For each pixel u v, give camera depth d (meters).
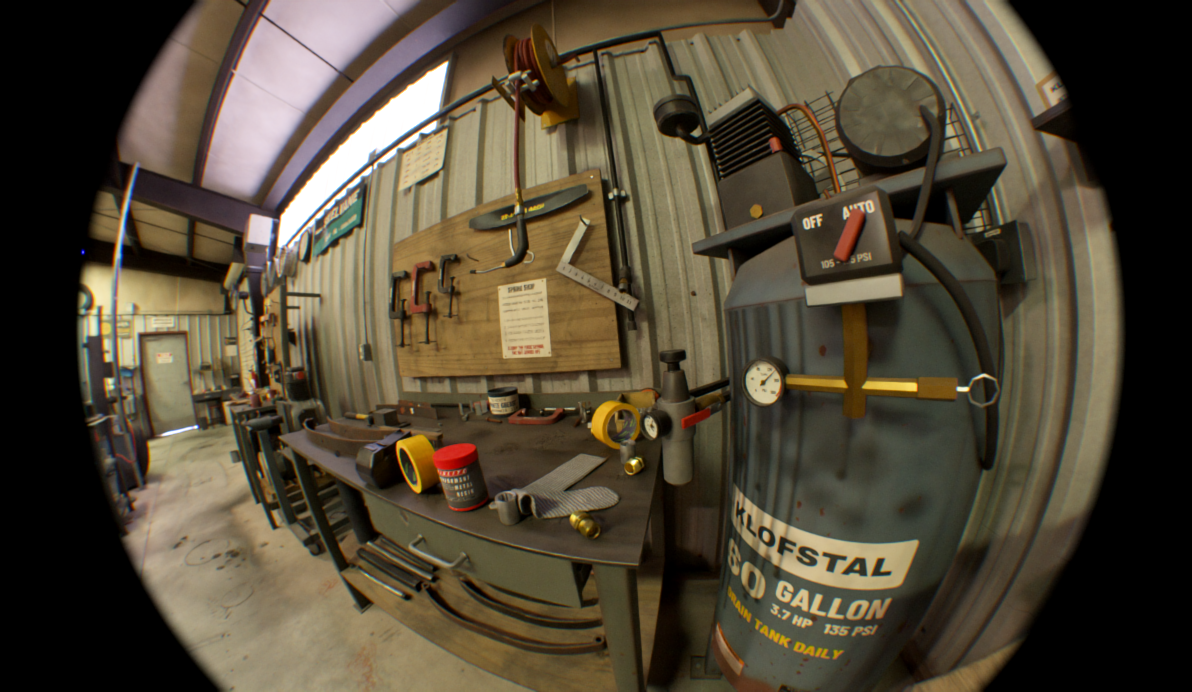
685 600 0.801
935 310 0.173
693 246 0.553
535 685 0.372
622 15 1.019
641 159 0.922
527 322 1.004
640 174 0.930
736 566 0.396
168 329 1.771
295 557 0.754
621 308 0.971
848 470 0.236
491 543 0.315
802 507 0.280
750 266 0.401
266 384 2.173
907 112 0.174
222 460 1.447
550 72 0.749
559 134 0.975
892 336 0.204
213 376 2.638
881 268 0.152
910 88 0.158
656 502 0.853
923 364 0.182
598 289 0.902
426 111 1.383
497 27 1.263
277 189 1.886
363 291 1.329
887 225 0.141
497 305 1.037
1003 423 0.233
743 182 0.478
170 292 1.823
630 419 0.633
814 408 0.277
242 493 1.083
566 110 0.956
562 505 0.380
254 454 1.196
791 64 0.697
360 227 1.408
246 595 0.398
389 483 0.421
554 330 0.977
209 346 2.603
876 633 0.171
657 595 0.672
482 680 0.466
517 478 0.485
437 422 0.880
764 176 0.435
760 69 0.750
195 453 1.360
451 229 1.093
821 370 0.269
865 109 0.220
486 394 1.082
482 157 1.104
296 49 0.802
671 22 0.952
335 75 1.186
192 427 2.064
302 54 0.865
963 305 0.130
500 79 1.027
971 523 0.254
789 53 0.691
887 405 0.208
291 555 0.754
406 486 0.427
